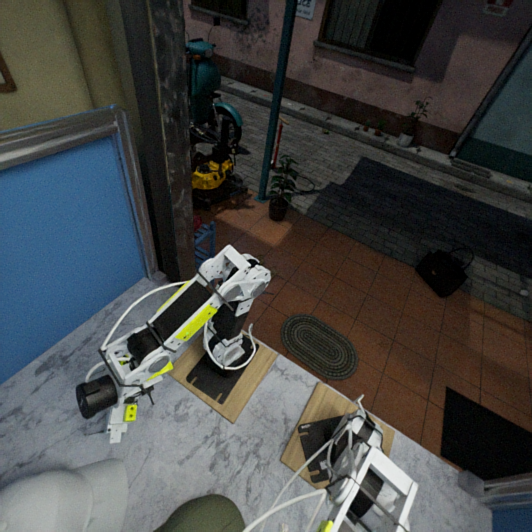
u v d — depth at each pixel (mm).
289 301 2226
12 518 517
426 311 2341
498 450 1691
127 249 926
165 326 532
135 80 877
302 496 420
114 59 926
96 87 1045
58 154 615
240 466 715
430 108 4179
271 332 2022
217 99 4981
